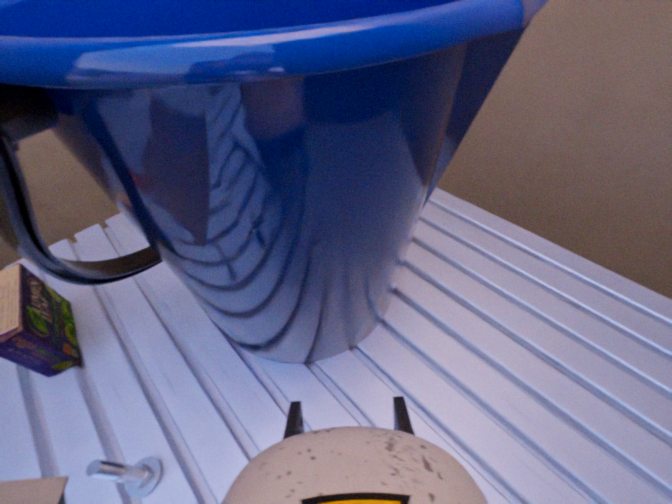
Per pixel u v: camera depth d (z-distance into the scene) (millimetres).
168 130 96
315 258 157
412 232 218
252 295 180
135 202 133
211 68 69
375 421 248
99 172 126
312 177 116
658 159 340
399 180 143
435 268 353
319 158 110
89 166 128
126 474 200
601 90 342
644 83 316
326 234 145
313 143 105
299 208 127
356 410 265
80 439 246
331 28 72
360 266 181
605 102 345
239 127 95
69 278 178
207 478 226
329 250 155
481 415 249
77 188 592
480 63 132
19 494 223
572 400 254
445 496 66
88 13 193
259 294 179
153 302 347
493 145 461
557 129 392
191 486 224
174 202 123
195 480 235
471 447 234
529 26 356
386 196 145
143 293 344
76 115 100
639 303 314
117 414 258
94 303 335
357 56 74
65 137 117
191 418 254
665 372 267
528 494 214
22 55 71
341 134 106
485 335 295
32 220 123
